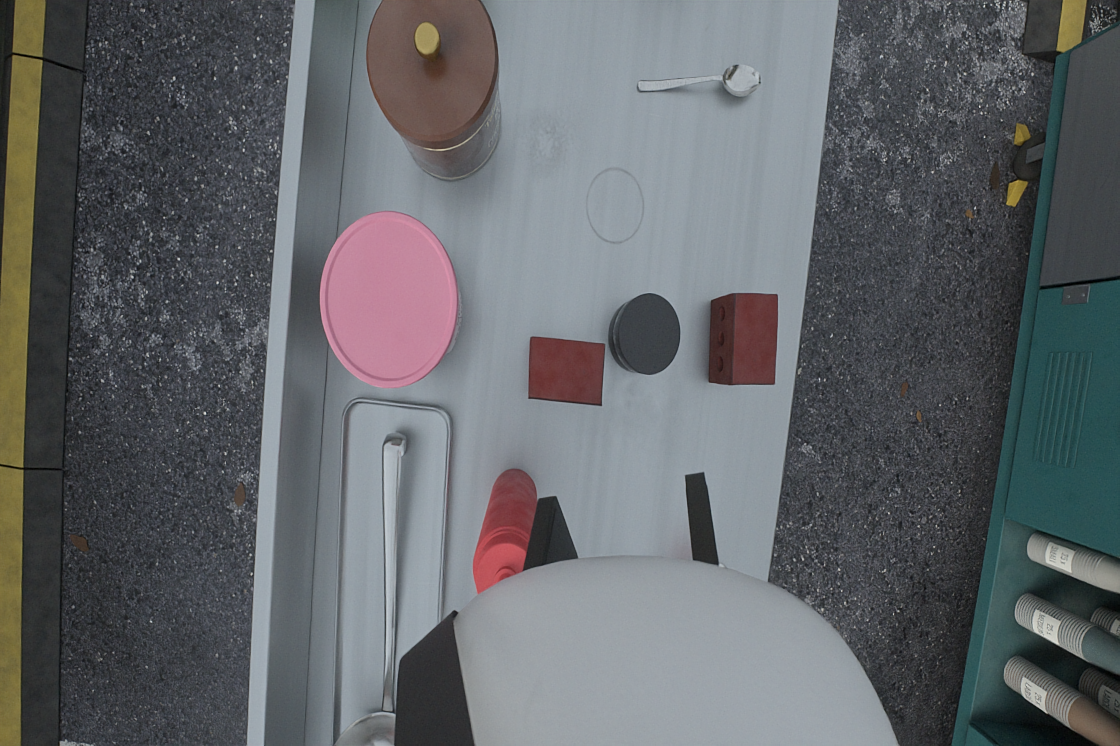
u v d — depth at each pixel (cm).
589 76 43.6
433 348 36.1
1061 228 113.3
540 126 43.6
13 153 114.2
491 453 45.3
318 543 44.8
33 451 120.2
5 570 120.6
